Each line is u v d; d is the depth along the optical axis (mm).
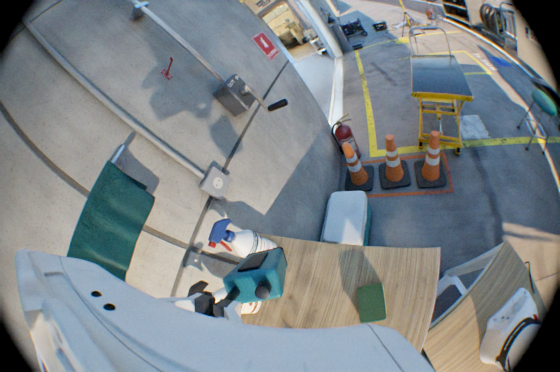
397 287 295
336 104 2245
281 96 930
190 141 516
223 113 620
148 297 61
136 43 322
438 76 657
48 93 129
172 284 422
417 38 1804
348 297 357
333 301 374
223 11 594
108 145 314
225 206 610
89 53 202
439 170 943
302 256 510
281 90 936
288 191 912
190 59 496
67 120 204
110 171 268
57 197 192
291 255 536
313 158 1167
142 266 363
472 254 532
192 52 446
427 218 895
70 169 226
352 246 430
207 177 519
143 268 364
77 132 235
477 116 764
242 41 704
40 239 131
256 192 734
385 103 1665
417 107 1334
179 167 485
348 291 367
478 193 643
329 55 3583
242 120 695
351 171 1321
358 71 2376
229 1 619
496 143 567
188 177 507
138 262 356
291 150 962
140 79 365
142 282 351
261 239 530
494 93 575
